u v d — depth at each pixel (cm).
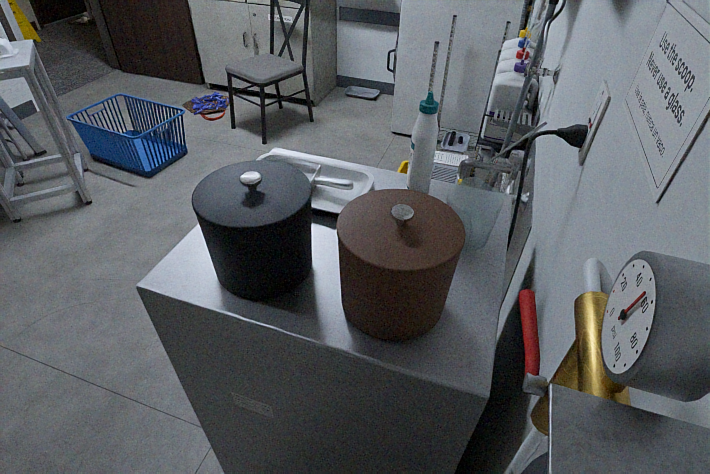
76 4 549.3
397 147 305.1
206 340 73.1
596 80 71.1
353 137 314.7
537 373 26.1
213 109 338.2
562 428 15.5
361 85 379.3
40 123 320.5
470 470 103.7
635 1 58.3
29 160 254.5
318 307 67.3
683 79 36.6
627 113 49.9
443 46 269.1
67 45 460.7
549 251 76.2
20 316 183.6
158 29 360.5
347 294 61.4
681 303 14.1
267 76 278.8
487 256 77.3
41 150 284.3
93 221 233.9
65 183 261.0
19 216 232.4
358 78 376.2
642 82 47.1
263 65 290.8
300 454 92.2
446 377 58.6
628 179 45.3
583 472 14.3
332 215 85.2
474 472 97.2
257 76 278.0
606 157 55.2
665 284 14.5
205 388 86.6
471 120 293.0
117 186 259.8
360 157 293.2
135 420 150.8
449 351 61.8
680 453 14.8
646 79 46.0
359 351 61.4
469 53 266.6
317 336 63.2
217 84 376.3
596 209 54.2
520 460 31.2
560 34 137.0
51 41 470.6
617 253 43.4
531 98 154.2
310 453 89.9
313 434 83.0
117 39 381.1
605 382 19.2
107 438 145.6
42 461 139.0
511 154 123.5
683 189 32.8
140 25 363.9
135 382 161.9
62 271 204.7
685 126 34.2
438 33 265.3
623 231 43.2
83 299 192.0
